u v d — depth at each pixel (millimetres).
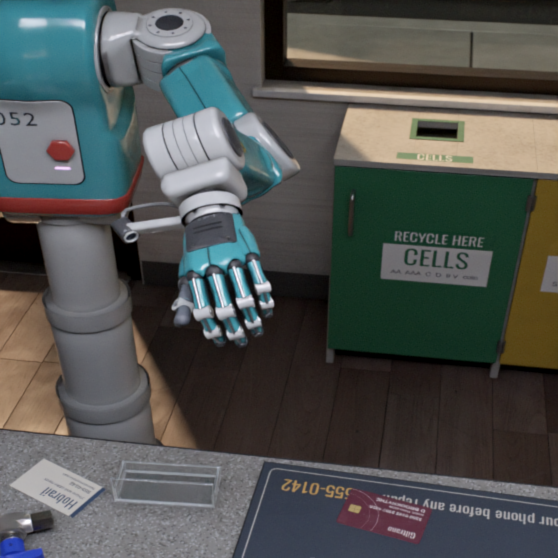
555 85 2296
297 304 2774
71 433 1486
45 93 1045
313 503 1022
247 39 2284
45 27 1002
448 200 2129
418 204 2148
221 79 971
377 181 2123
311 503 1022
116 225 732
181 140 704
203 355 2579
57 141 1094
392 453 2269
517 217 2131
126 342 1376
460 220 2159
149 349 2602
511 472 2216
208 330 646
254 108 2406
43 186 1144
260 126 893
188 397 2438
